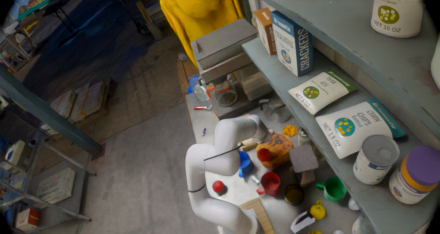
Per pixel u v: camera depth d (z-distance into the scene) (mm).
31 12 8421
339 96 554
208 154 582
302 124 569
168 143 2530
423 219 328
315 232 739
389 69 227
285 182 912
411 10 214
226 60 959
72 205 2128
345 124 472
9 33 8459
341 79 585
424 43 229
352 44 273
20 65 9706
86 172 2727
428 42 227
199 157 591
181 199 2005
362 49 261
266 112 1191
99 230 2084
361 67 260
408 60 224
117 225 2054
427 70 206
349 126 465
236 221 619
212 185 974
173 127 2676
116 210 2176
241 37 917
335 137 476
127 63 4441
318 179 869
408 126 451
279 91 667
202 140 1225
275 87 684
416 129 427
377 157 353
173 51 4010
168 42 4358
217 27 1459
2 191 1658
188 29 1359
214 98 1314
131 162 2547
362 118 462
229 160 552
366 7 314
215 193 993
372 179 393
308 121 563
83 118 3348
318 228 755
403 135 424
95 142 2813
